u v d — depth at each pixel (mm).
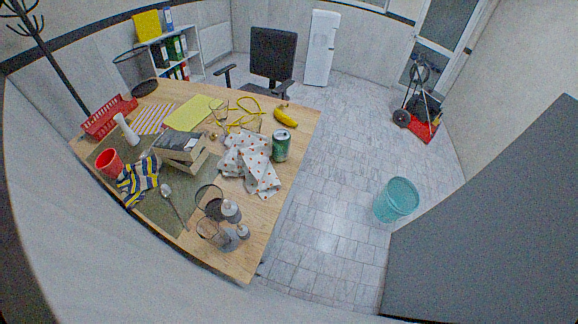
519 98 911
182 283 169
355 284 977
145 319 56
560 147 199
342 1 2075
